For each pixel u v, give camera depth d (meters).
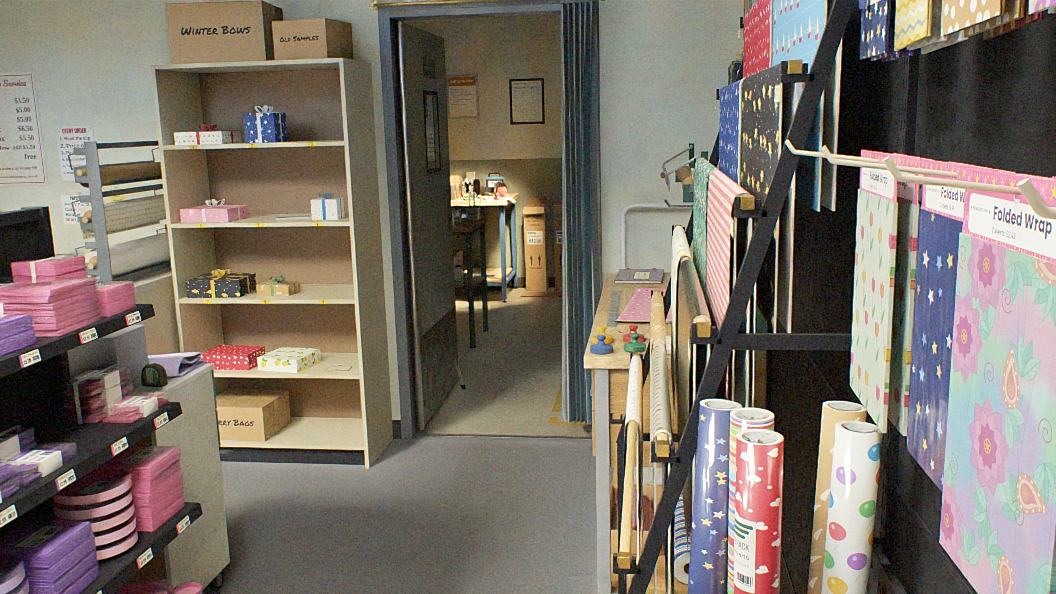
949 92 0.973
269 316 4.449
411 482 3.938
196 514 2.502
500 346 6.278
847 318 1.480
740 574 1.074
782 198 1.175
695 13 3.922
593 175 4.029
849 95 1.463
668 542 1.342
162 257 4.159
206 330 4.333
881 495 1.217
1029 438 0.519
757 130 1.449
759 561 1.057
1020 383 0.531
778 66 1.213
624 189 4.108
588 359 2.530
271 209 4.342
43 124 4.426
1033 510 0.515
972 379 0.603
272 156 4.291
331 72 4.176
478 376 5.552
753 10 1.980
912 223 0.866
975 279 0.597
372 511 3.654
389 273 4.335
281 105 4.237
